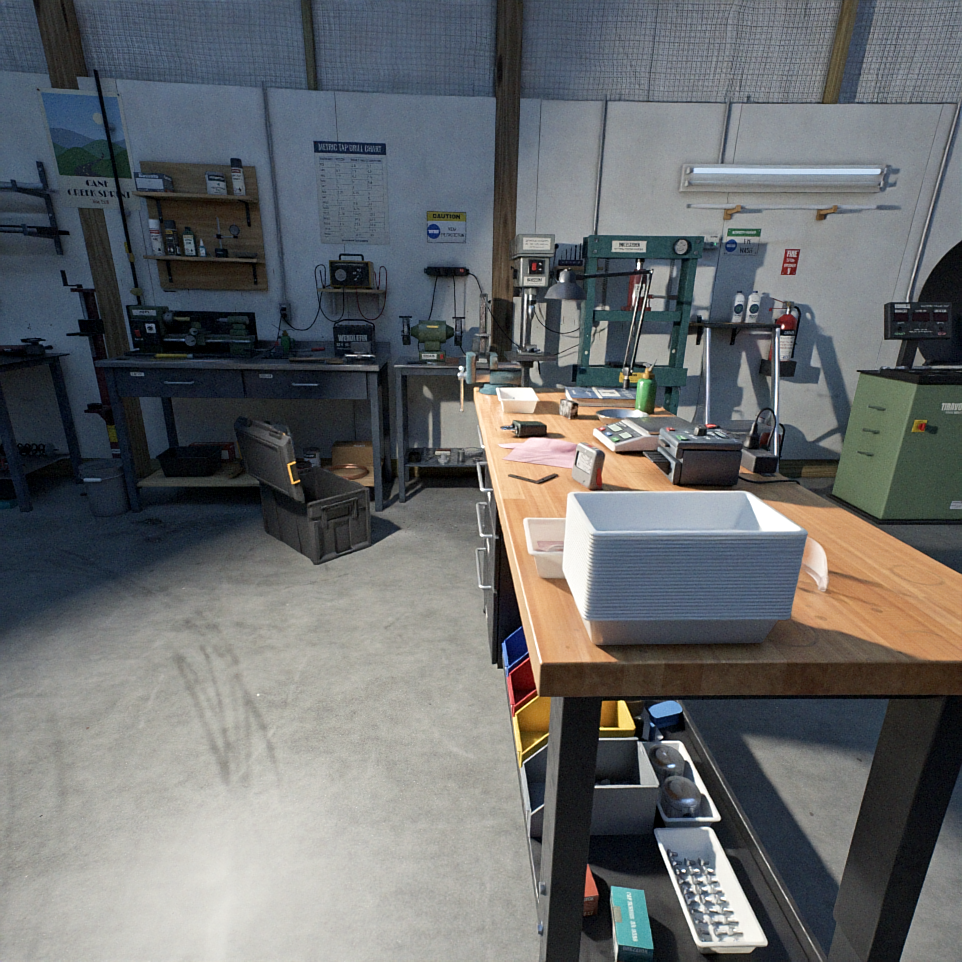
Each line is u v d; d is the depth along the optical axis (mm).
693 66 3571
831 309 3951
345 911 1296
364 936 1249
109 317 3749
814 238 3800
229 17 3375
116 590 2606
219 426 4004
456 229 3673
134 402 3927
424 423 4065
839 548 888
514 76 3432
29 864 1403
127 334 3786
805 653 630
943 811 794
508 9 3330
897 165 3689
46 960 1213
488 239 3702
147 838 1461
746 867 1209
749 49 3561
